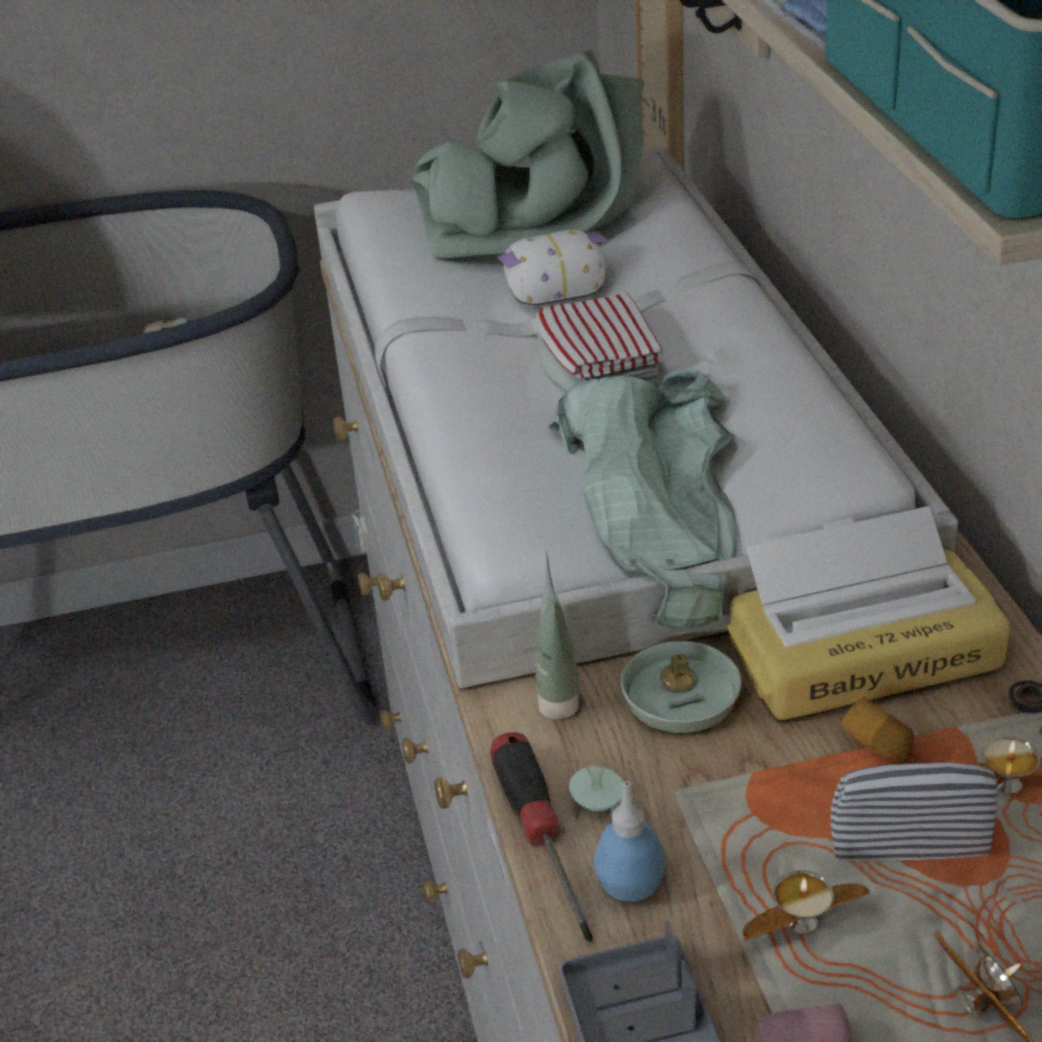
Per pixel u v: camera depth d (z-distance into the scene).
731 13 1.891
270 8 2.421
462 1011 2.197
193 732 2.665
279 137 2.537
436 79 2.544
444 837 1.907
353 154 2.582
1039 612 1.459
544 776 1.317
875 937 1.168
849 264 1.736
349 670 2.545
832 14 1.204
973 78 1.010
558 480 1.501
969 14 1.009
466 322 1.730
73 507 2.262
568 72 1.928
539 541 1.408
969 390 1.511
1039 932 1.163
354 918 2.336
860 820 1.200
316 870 2.412
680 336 1.692
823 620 1.349
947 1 1.034
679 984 1.144
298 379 2.382
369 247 1.862
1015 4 1.102
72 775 2.604
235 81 2.471
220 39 2.430
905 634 1.341
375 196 1.968
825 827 1.254
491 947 1.572
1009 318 1.407
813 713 1.353
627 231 1.878
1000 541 1.509
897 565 1.399
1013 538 1.481
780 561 1.388
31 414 2.158
